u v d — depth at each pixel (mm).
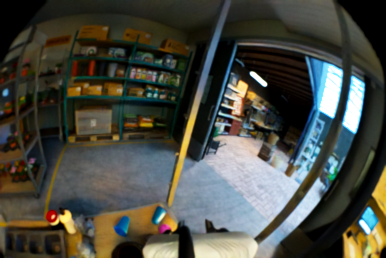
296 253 1091
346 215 447
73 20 859
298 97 4805
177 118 3285
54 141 1813
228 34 1767
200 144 2645
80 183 1368
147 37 1853
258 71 4337
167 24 2252
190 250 71
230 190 2232
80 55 1294
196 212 1632
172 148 3041
